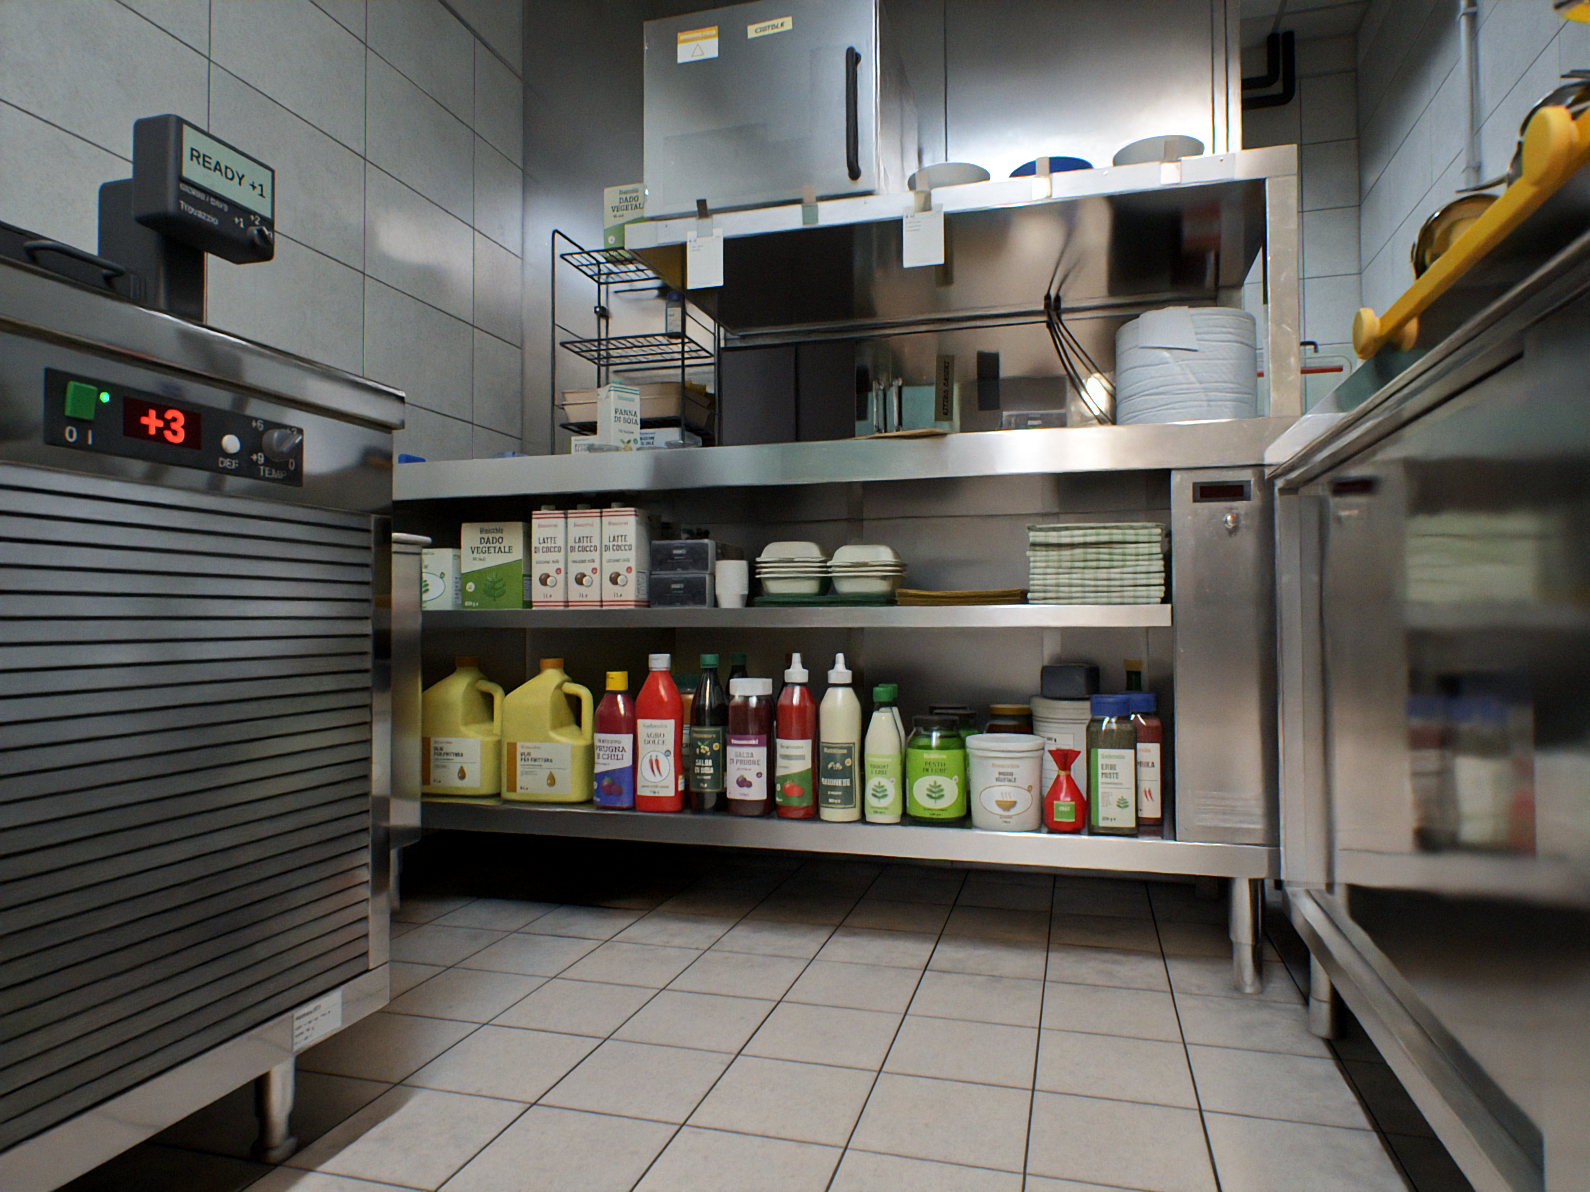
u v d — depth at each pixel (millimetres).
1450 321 762
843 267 2074
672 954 1801
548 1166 1105
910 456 1728
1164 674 1808
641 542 1930
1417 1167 1095
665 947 1839
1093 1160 1112
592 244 2707
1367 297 3558
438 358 2395
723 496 1967
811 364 3660
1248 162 1658
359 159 2139
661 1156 1125
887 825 1753
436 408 2385
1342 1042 1418
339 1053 1395
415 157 2320
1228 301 2201
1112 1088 1282
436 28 2402
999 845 1691
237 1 1832
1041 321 2383
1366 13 3546
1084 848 1653
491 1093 1275
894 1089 1281
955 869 2400
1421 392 871
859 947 1835
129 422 854
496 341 2634
